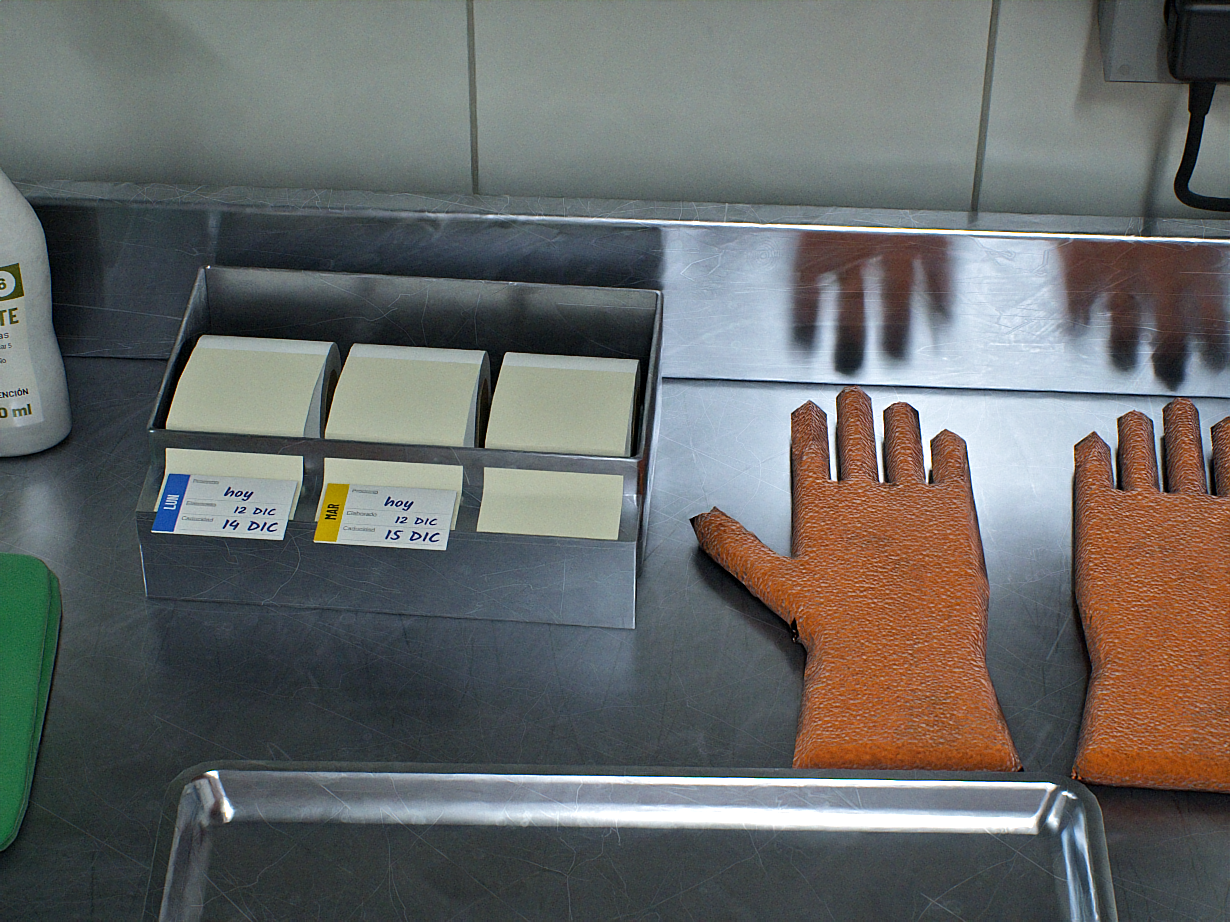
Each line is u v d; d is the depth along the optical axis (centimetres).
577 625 135.6
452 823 125.9
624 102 143.1
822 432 144.3
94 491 142.6
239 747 129.5
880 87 141.8
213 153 146.3
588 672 133.2
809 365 148.3
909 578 135.4
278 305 145.3
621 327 144.3
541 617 135.4
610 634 135.2
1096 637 133.1
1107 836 125.8
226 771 126.0
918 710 128.7
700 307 146.3
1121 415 147.5
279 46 142.1
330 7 140.5
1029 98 141.8
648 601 136.9
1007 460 144.8
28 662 132.0
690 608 136.5
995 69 140.8
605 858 124.5
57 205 144.3
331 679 132.8
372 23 141.0
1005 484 143.4
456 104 143.7
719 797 125.9
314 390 138.7
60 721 130.7
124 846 125.0
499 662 133.7
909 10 138.9
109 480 143.3
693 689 132.4
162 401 136.5
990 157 144.1
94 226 145.0
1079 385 148.3
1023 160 144.1
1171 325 145.5
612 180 146.2
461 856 124.5
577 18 140.2
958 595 134.6
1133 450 142.5
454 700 131.8
